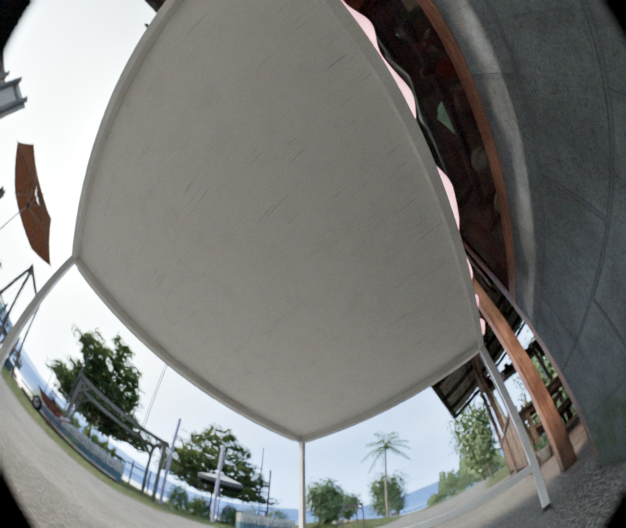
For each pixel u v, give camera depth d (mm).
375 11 732
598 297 189
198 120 430
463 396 4145
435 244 616
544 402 674
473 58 294
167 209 528
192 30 317
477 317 743
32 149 951
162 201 515
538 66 151
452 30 286
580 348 277
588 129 112
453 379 3844
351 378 915
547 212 317
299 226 577
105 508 411
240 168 497
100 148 391
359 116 452
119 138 408
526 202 392
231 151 475
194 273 632
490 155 454
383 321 754
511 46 179
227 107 425
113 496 833
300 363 846
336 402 1017
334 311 720
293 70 398
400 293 697
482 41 236
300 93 424
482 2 163
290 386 929
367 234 594
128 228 541
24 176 1107
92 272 609
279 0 311
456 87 501
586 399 235
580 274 247
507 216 516
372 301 707
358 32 335
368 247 613
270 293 676
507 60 211
